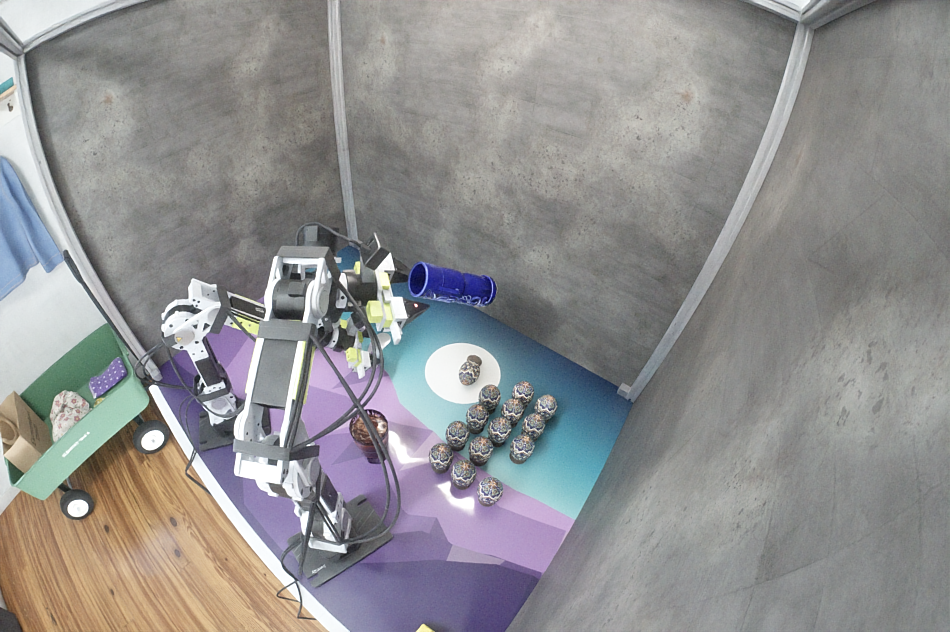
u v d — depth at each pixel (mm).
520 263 1050
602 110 678
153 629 828
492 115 838
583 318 1016
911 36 64
